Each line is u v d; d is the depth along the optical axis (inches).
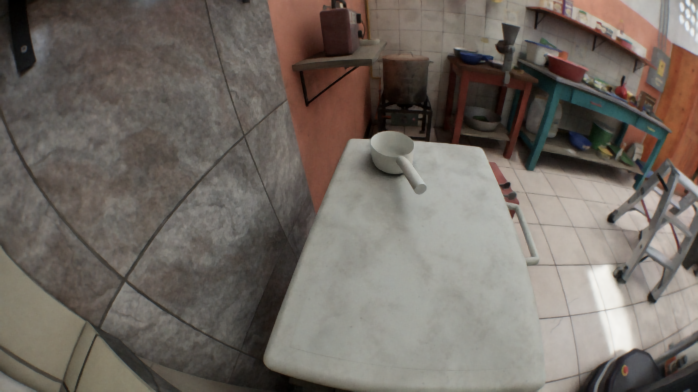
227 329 16.15
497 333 8.76
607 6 28.10
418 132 87.16
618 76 44.78
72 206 5.11
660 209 20.95
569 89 42.69
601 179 58.85
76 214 5.33
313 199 35.26
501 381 7.08
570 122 69.50
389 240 13.62
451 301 10.42
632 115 36.08
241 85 15.94
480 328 9.14
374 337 9.60
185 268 12.28
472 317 9.62
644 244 24.55
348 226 14.71
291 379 18.68
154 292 9.70
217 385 11.72
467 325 9.38
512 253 11.87
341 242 13.83
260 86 18.49
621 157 53.99
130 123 7.71
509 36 43.21
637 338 19.55
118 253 7.60
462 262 11.96
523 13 48.56
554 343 28.04
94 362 3.80
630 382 10.55
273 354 9.20
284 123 23.98
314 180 35.00
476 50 64.62
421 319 9.98
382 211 15.41
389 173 18.02
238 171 17.38
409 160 17.24
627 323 23.39
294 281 12.18
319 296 11.37
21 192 2.50
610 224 43.71
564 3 36.01
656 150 36.67
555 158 70.03
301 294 11.53
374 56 23.24
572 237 43.88
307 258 13.19
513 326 8.80
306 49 26.29
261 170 20.73
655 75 29.55
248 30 14.88
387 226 14.43
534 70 53.67
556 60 41.99
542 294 35.79
